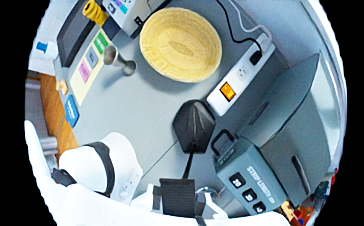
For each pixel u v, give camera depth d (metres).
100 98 0.440
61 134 1.357
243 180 0.234
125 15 0.322
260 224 0.089
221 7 0.400
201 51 0.400
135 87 0.424
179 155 0.404
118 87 0.432
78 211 0.063
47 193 0.088
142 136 0.418
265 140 0.189
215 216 0.111
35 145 0.114
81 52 0.461
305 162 0.150
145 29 0.379
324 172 0.133
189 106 0.385
